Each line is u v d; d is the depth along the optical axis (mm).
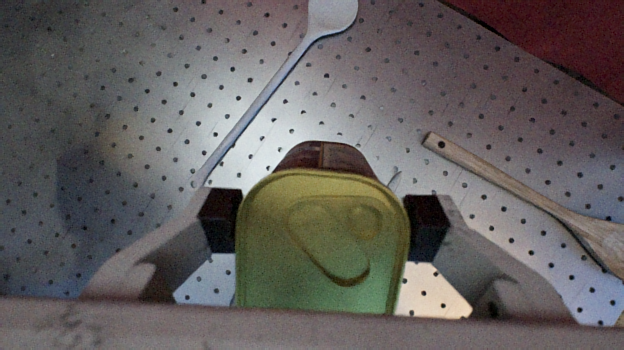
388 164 306
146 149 319
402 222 87
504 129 301
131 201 318
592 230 281
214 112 317
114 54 324
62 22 329
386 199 85
